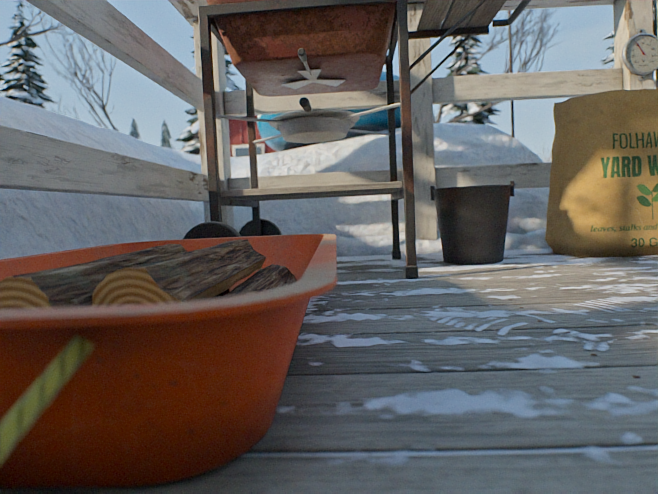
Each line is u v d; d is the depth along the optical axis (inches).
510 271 40.38
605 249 46.34
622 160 45.74
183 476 9.88
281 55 39.86
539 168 61.04
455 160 68.76
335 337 21.40
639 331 20.02
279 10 37.95
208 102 38.69
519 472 9.86
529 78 60.28
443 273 41.10
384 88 61.69
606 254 46.90
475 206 45.17
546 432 11.48
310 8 37.85
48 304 13.80
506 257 51.57
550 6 61.80
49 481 9.63
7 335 8.22
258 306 7.98
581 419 12.06
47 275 14.67
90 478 9.59
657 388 13.74
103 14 34.81
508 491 9.21
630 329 20.41
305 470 10.38
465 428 11.94
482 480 9.65
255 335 9.12
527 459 10.36
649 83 58.07
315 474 10.20
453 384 15.01
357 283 37.60
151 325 8.13
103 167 34.26
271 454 11.33
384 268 46.60
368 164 70.00
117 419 8.96
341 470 10.31
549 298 27.97
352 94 62.04
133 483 9.64
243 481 10.03
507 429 11.76
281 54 39.82
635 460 10.02
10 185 24.82
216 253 21.81
